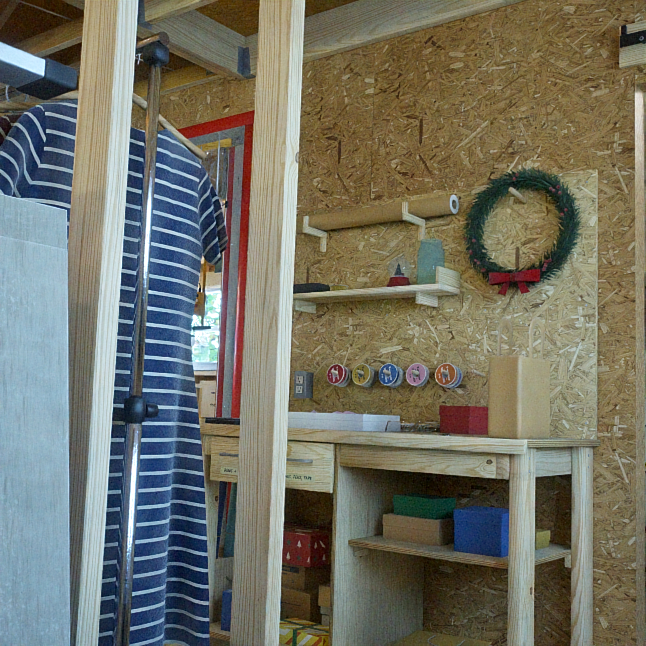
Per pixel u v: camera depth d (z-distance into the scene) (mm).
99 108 1301
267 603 1519
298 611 2968
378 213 3216
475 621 2903
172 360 1603
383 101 3378
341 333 3351
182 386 1663
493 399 2383
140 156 1563
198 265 1705
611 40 2831
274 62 1650
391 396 3179
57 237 1130
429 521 2627
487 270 2920
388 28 3353
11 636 990
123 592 1419
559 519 2764
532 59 3000
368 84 3433
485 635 2876
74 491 1238
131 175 1546
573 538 2628
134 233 1546
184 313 1649
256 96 1670
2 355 1038
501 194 2935
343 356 3333
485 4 3096
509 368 2363
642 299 2748
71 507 1239
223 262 3817
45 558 1041
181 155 1651
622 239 2737
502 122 3046
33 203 1108
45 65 1090
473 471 2371
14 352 1052
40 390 1073
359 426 2650
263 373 1581
